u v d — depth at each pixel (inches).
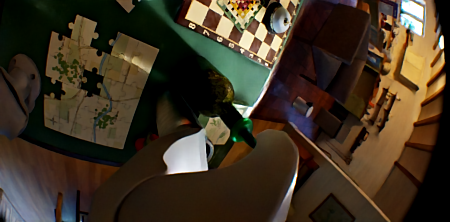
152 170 2.49
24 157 30.43
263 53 17.22
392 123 77.73
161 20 12.08
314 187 62.19
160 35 12.53
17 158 28.47
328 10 64.60
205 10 12.65
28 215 35.65
